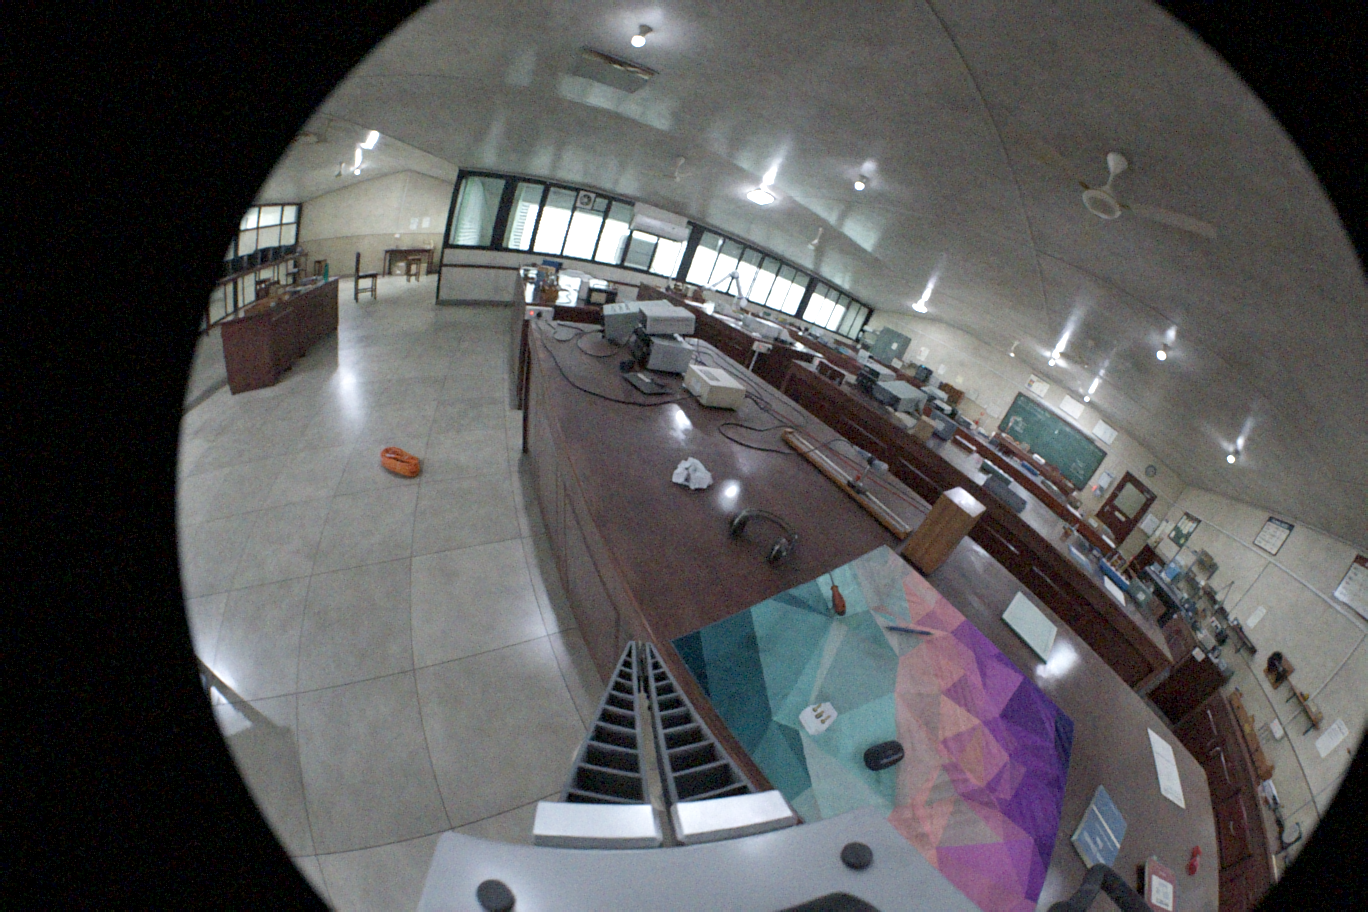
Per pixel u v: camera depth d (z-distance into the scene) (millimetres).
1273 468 1449
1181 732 1443
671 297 4616
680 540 688
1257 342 805
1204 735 1160
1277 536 1701
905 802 391
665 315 1391
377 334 2077
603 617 805
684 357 1484
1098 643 1644
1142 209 703
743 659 524
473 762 628
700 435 1103
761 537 804
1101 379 4499
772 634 589
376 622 708
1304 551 1125
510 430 2016
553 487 1106
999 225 2232
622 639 712
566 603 1302
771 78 1285
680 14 644
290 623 381
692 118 2089
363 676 542
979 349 8949
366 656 597
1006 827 369
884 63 891
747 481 984
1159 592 2109
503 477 1665
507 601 1154
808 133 2010
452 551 1156
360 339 1842
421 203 3632
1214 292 897
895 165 2083
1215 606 2533
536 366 1219
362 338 1874
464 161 2130
